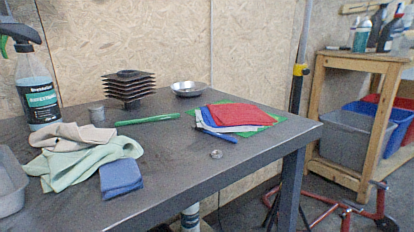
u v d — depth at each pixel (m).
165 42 1.039
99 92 0.939
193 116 0.784
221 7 1.157
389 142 1.863
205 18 1.122
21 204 0.436
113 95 0.847
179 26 1.058
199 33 1.125
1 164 0.552
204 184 0.497
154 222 0.446
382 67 1.453
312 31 1.618
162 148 0.609
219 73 1.257
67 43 0.840
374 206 1.704
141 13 0.952
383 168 1.822
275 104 1.605
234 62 1.297
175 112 0.778
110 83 0.838
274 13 1.371
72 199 0.457
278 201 1.195
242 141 0.632
